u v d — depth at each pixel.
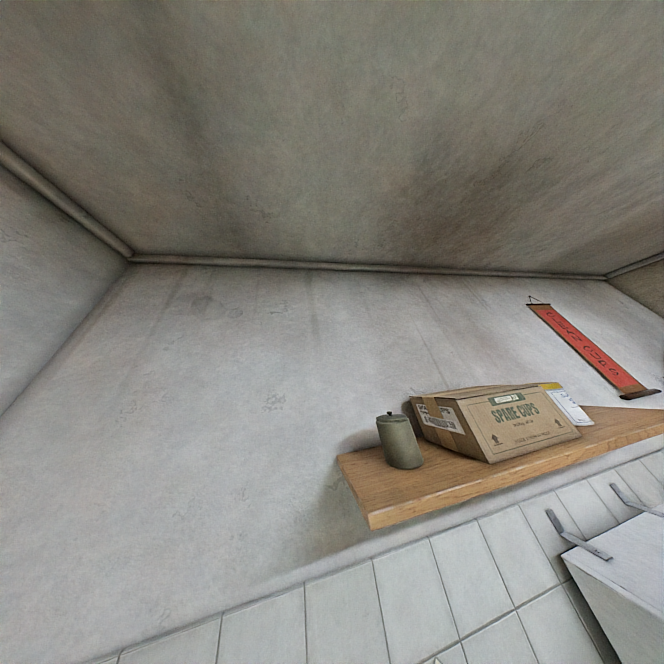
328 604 0.303
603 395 0.693
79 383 0.435
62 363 0.454
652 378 0.801
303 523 0.359
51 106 0.349
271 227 0.658
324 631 0.288
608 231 0.901
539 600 0.346
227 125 0.401
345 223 0.678
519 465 0.288
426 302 0.855
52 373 0.438
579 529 0.423
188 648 0.261
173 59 0.317
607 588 0.310
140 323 0.553
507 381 0.656
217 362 0.521
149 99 0.355
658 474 0.535
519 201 0.675
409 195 0.603
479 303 0.925
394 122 0.428
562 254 1.050
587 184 0.641
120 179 0.471
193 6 0.277
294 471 0.404
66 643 0.252
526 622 0.327
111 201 0.517
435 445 0.412
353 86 0.369
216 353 0.536
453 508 0.413
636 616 0.283
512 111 0.434
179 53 0.313
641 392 0.709
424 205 0.645
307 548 0.341
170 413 0.430
